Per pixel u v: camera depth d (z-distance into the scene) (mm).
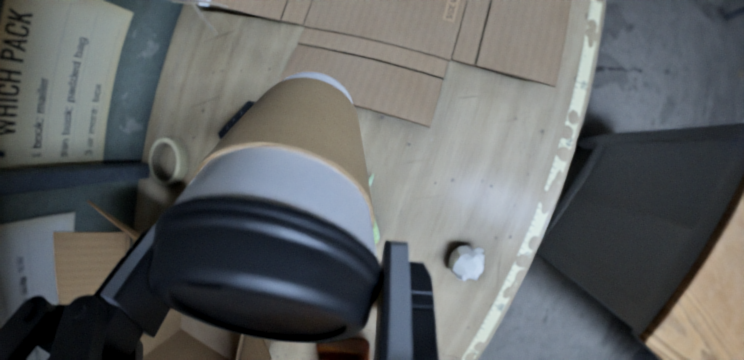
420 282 70
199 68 461
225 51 448
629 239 585
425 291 68
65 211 365
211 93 461
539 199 390
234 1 397
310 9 413
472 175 404
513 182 395
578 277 692
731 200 324
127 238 338
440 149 408
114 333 52
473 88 390
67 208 368
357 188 78
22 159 265
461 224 415
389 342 53
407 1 387
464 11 377
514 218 400
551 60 326
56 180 302
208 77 459
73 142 350
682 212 447
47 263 337
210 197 51
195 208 51
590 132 1129
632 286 496
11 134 240
